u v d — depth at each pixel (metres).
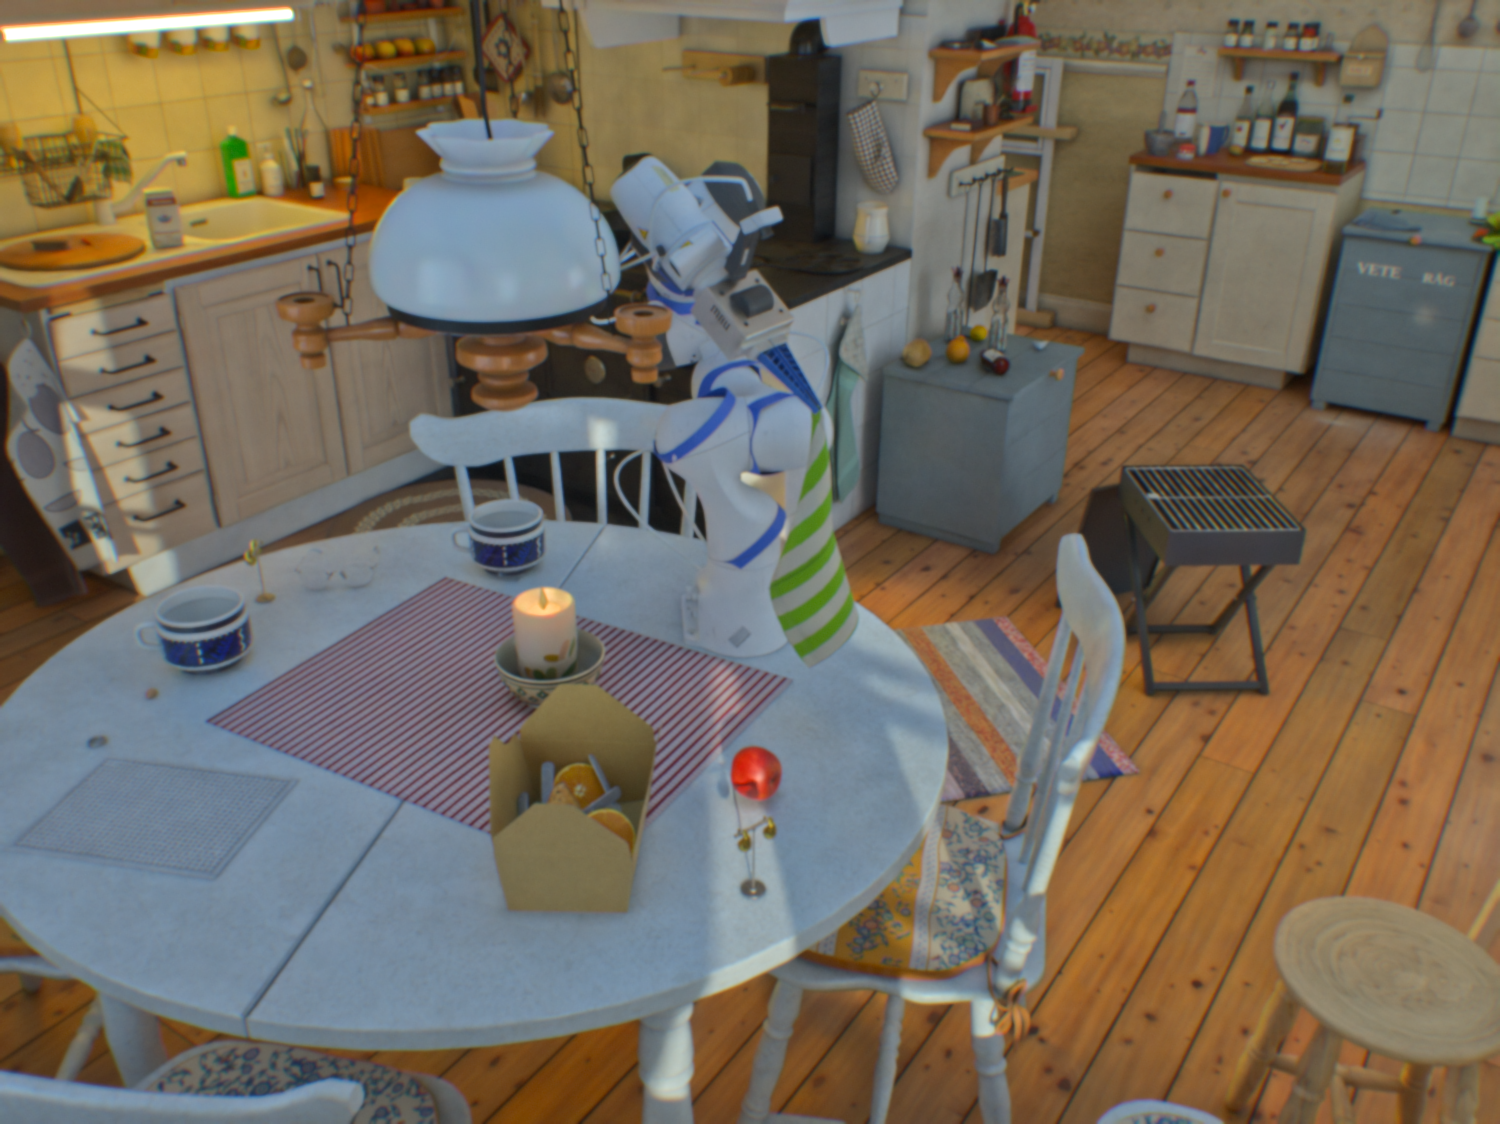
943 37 3.897
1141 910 2.602
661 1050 1.556
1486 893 2.655
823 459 1.644
